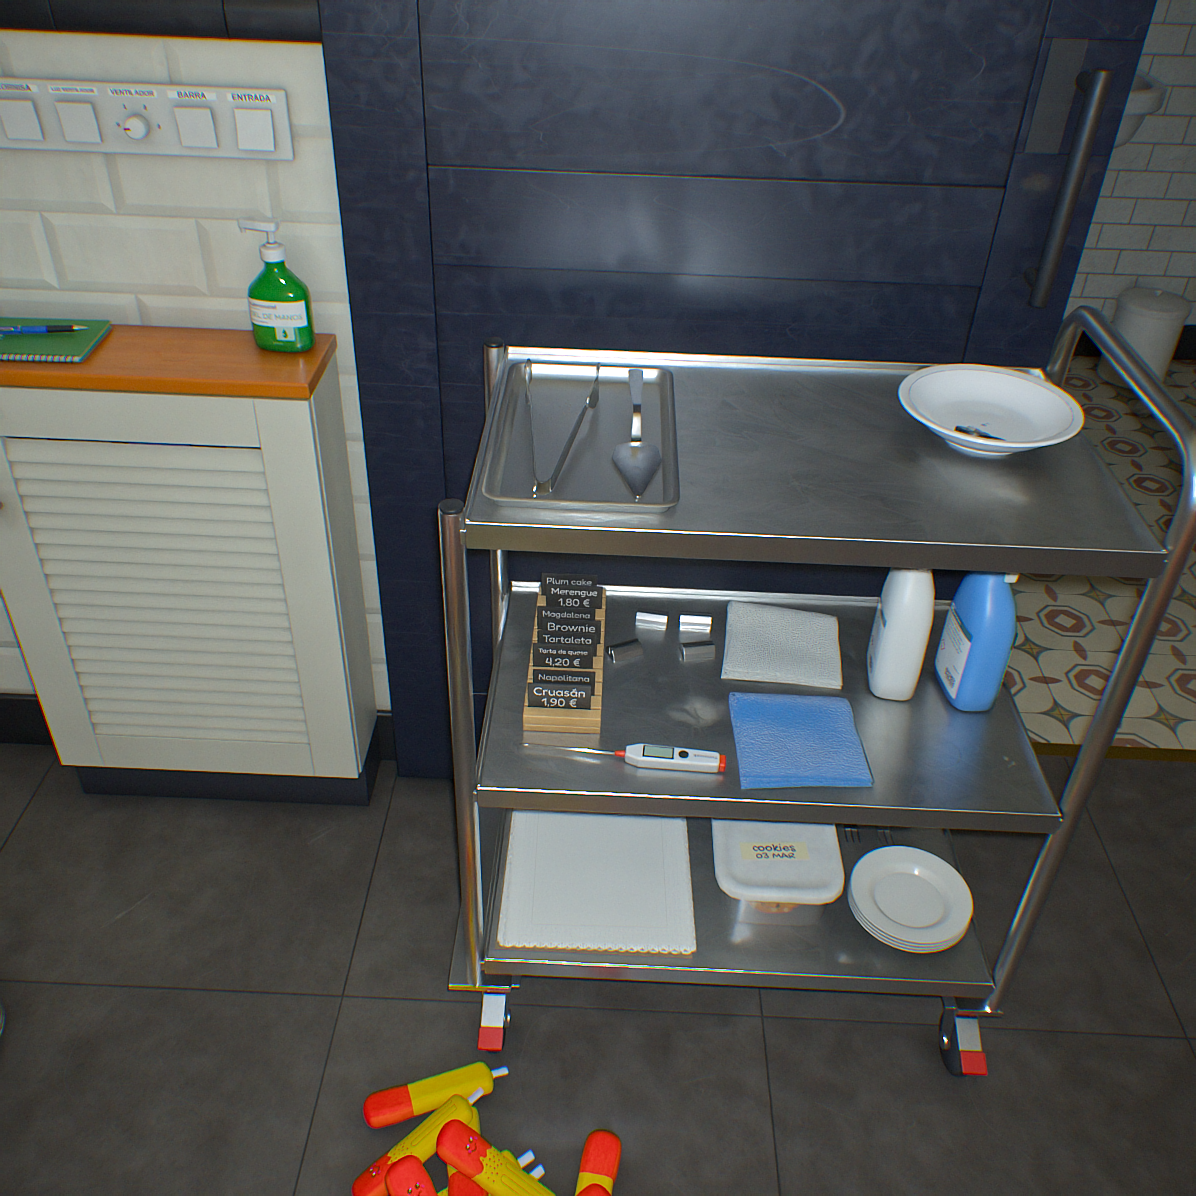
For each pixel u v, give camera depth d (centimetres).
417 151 131.6
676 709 136.8
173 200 141.9
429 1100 144.8
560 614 143.6
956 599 136.3
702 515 107.2
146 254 146.2
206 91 133.2
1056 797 195.8
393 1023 156.8
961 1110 149.0
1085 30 121.8
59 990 159.6
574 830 159.7
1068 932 172.7
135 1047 152.9
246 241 144.7
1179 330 321.9
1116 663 112.4
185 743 177.0
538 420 121.6
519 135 131.1
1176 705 216.6
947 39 123.6
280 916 170.8
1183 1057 156.3
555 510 107.1
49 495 150.8
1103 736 116.4
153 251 145.9
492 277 141.3
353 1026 156.3
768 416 124.3
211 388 139.5
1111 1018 160.8
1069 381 334.4
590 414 123.1
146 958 164.2
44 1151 141.2
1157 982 165.9
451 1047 154.1
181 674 168.9
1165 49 298.8
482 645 176.7
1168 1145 146.1
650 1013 159.2
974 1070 144.7
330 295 148.7
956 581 165.1
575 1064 152.6
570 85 127.7
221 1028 155.5
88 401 141.9
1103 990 164.5
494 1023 147.4
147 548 156.1
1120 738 208.5
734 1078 151.6
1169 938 172.4
